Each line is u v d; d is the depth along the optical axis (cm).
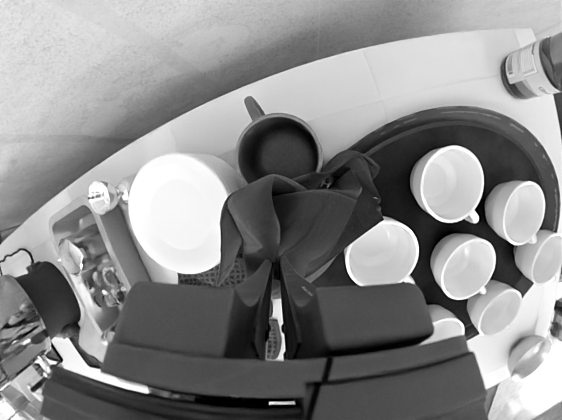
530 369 29.2
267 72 52.2
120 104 38.7
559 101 63.7
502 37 21.9
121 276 29.0
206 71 40.8
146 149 31.2
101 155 59.0
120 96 36.0
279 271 14.2
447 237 26.5
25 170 37.2
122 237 32.2
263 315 8.2
